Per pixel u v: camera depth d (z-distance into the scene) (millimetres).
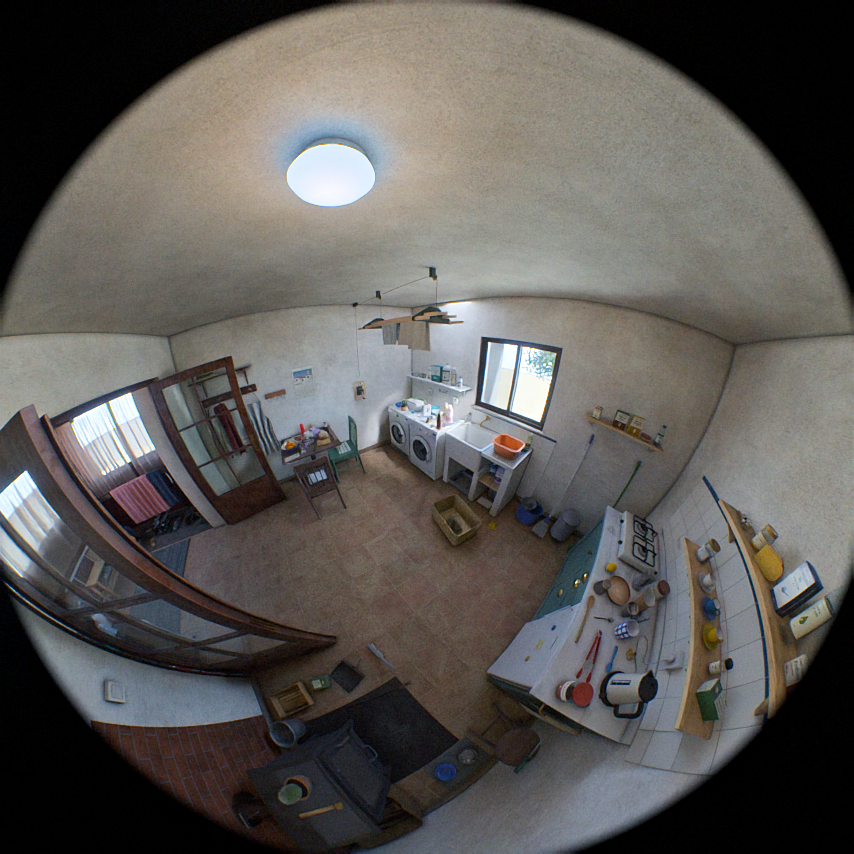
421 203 364
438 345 2634
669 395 744
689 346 490
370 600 1248
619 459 1234
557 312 1294
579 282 774
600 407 1220
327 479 2040
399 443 3147
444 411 2679
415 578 1482
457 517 2155
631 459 1133
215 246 237
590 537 1158
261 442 1976
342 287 1350
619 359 1023
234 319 1244
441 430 2379
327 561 1532
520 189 230
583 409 1432
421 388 3285
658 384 804
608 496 1371
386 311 2519
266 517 1849
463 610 1194
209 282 439
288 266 685
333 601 1177
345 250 681
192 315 673
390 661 783
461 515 2154
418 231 566
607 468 1348
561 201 221
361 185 201
